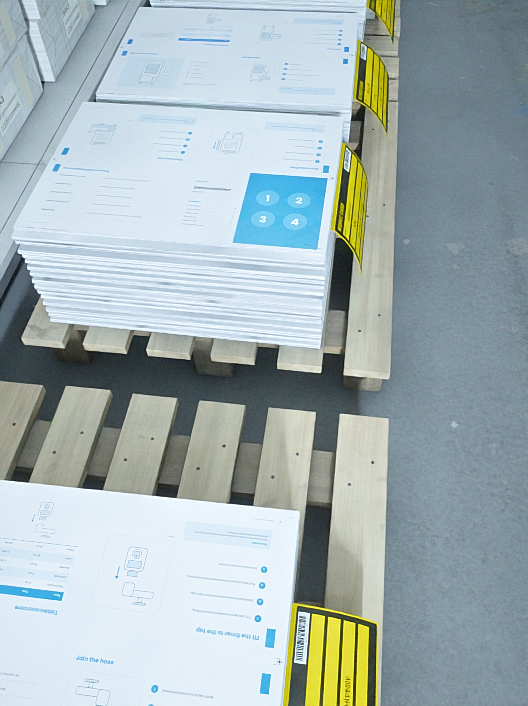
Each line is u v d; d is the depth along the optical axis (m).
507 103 1.645
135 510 0.740
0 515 0.742
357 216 1.006
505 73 1.728
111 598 0.682
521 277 1.287
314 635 0.695
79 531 0.728
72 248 0.925
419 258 1.328
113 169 0.996
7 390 0.992
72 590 0.688
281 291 0.932
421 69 1.753
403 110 1.641
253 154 1.008
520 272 1.295
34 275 0.988
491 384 1.138
